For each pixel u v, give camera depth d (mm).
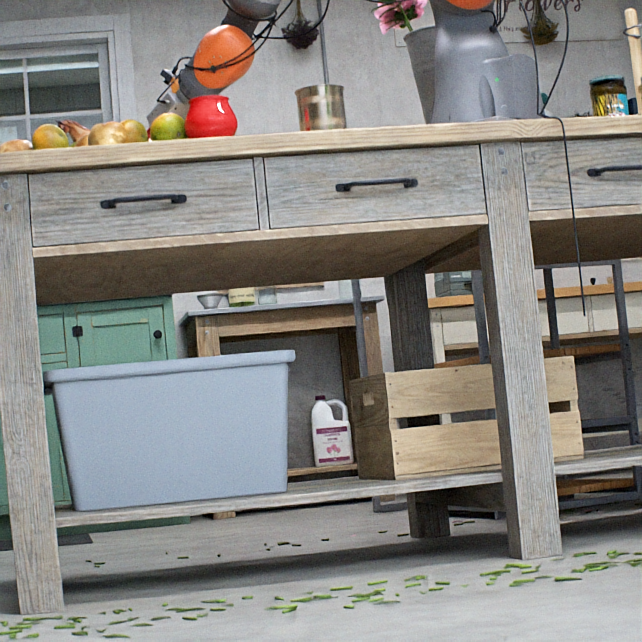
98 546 4826
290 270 3634
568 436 3449
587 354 4589
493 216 3105
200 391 3258
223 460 3267
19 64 7950
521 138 3108
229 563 3713
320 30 6557
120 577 3569
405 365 3946
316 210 3041
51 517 2889
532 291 3106
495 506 3216
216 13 6498
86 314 5685
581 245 3698
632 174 3174
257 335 6379
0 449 5586
